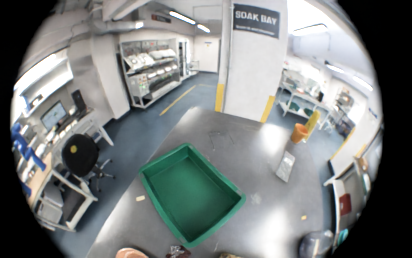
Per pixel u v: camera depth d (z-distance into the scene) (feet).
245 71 2.259
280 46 1.474
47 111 1.500
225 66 2.380
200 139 2.271
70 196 1.627
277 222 0.831
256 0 0.939
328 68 7.032
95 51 3.498
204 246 0.753
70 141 1.636
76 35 1.711
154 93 9.060
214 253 0.654
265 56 1.809
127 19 4.341
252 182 1.470
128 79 6.860
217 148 2.077
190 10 7.628
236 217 1.061
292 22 4.238
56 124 2.203
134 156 4.947
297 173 1.405
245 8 1.204
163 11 6.225
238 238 0.797
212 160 1.864
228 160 1.851
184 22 10.985
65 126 2.508
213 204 1.244
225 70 2.448
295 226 0.635
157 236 0.829
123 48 5.269
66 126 2.549
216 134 2.384
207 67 18.866
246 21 1.434
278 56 1.651
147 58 7.385
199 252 0.678
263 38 1.553
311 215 0.621
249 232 0.837
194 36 15.490
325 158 3.761
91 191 2.866
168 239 0.816
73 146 1.745
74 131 2.738
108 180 3.627
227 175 1.619
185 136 2.340
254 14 1.231
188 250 0.702
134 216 1.004
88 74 4.121
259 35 1.548
